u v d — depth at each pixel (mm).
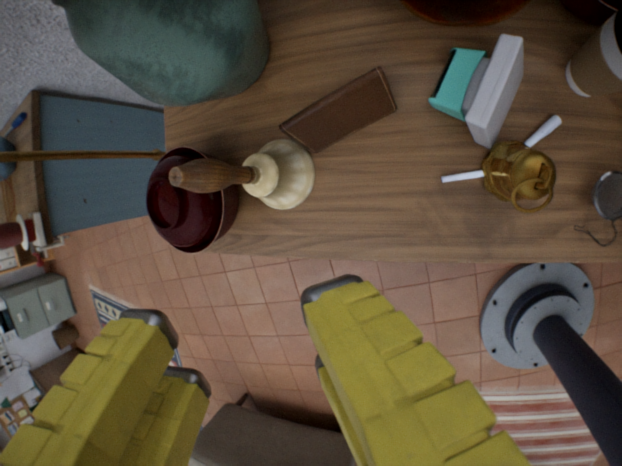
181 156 253
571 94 184
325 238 301
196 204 246
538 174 162
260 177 241
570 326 682
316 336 62
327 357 55
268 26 266
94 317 2141
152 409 67
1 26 228
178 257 1461
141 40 139
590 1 119
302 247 312
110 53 138
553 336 680
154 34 141
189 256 1427
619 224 189
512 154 184
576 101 184
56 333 2201
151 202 261
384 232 278
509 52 152
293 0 250
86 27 116
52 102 518
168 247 1474
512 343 852
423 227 264
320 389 1340
